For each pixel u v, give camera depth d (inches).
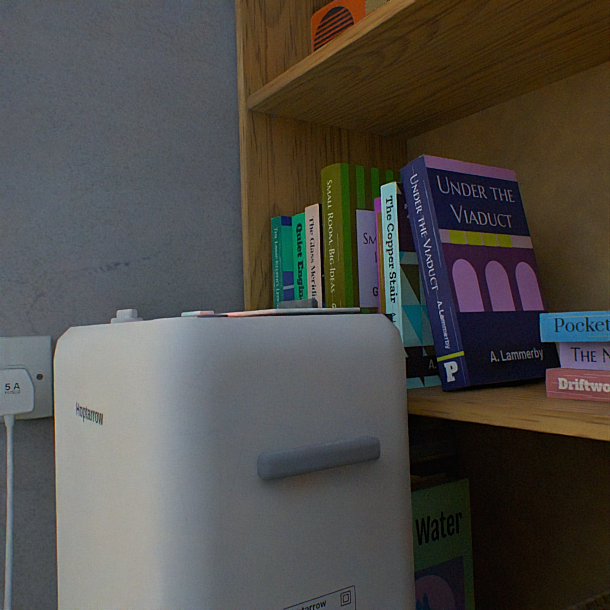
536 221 29.20
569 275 27.80
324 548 16.12
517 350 22.80
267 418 15.37
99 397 17.94
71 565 20.87
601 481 26.62
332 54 24.63
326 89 28.18
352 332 17.20
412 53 24.74
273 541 15.28
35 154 26.19
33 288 25.86
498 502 31.13
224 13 31.66
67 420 21.20
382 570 17.17
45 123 26.48
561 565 28.23
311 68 25.87
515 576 30.32
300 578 15.66
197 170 30.37
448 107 31.12
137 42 28.97
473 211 23.49
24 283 25.68
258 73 30.97
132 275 28.26
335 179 26.03
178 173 29.80
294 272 29.82
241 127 30.64
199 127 30.55
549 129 28.59
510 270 23.80
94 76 27.76
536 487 29.30
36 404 25.37
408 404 21.14
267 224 30.80
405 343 23.25
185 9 30.44
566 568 28.02
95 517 18.38
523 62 25.99
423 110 31.43
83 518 19.52
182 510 14.30
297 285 29.58
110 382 17.04
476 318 22.01
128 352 16.00
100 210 27.59
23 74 26.08
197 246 30.14
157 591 14.46
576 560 27.61
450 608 27.38
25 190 25.89
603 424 15.37
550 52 25.11
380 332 17.77
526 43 24.21
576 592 27.62
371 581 16.93
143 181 28.78
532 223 29.38
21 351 25.16
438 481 28.56
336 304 25.98
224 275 30.90
